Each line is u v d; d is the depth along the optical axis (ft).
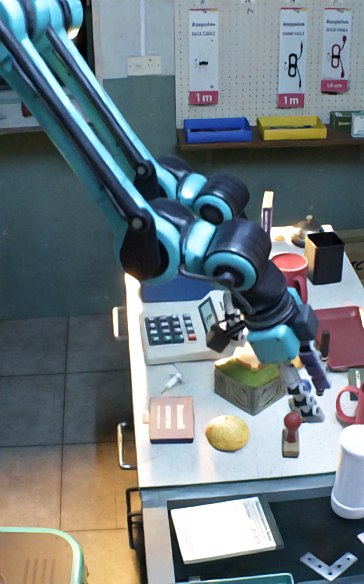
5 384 9.840
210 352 5.083
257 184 10.381
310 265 5.863
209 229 3.137
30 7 2.874
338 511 3.956
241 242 3.004
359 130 9.520
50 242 10.547
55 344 10.562
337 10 9.204
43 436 9.021
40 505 8.099
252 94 9.681
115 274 10.879
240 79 9.570
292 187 10.443
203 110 9.738
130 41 9.278
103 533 7.775
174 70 9.511
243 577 3.561
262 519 3.922
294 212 10.632
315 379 3.627
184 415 4.598
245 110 9.781
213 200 3.857
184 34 9.226
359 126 9.493
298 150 10.182
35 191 10.159
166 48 9.361
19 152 9.868
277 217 10.650
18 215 10.307
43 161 9.961
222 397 4.801
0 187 10.084
